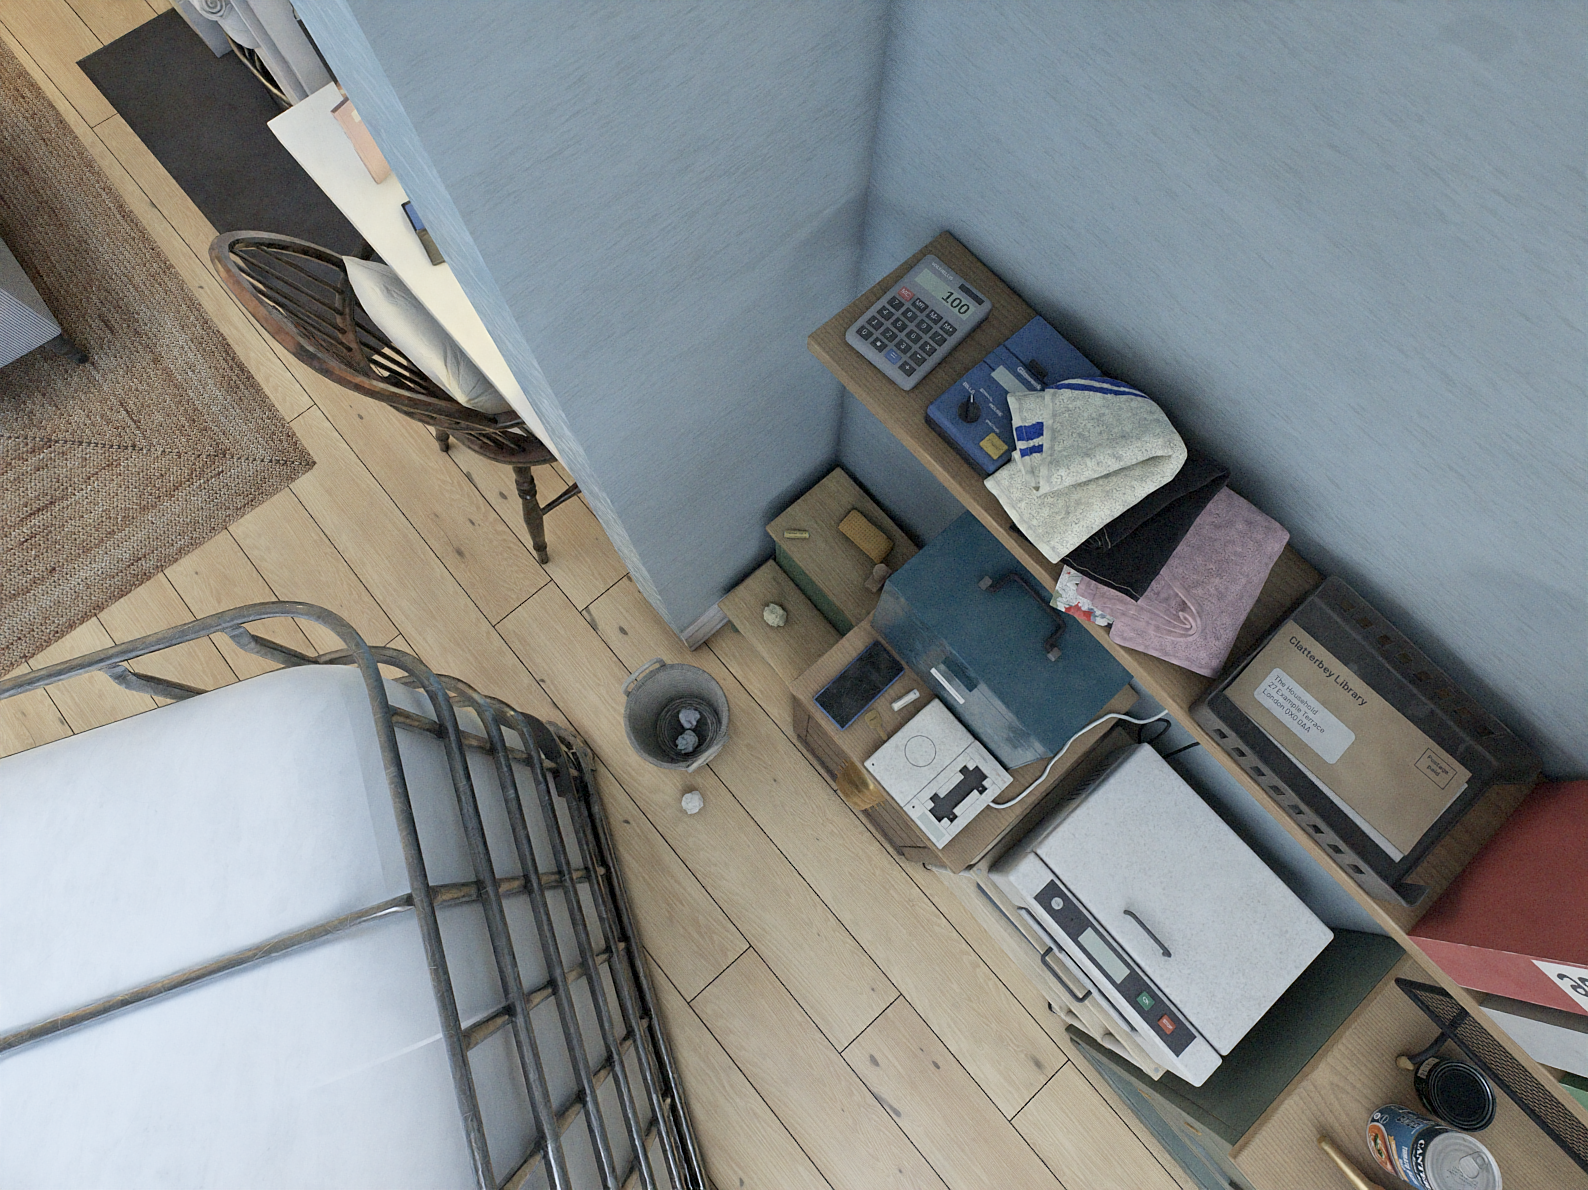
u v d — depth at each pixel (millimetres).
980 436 920
